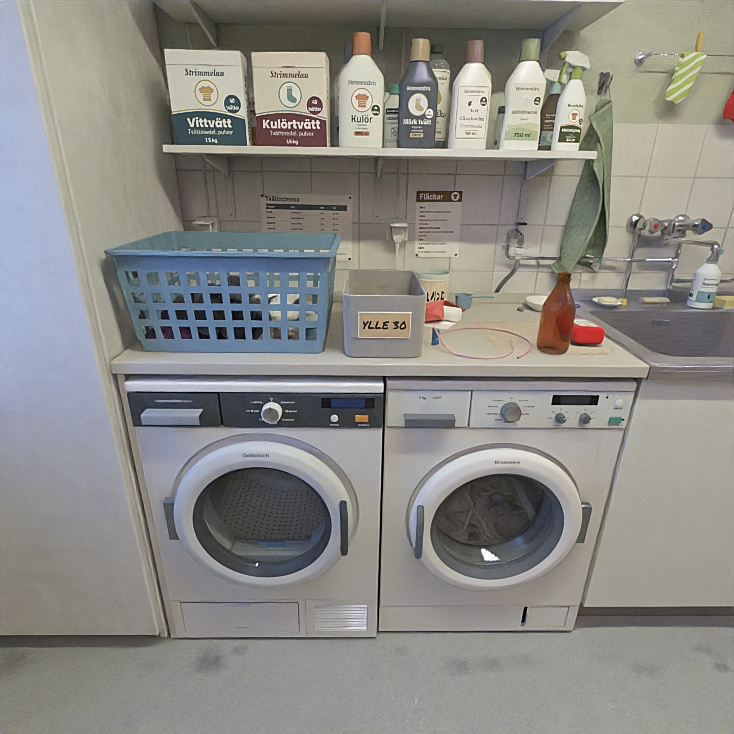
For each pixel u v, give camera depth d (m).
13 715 1.199
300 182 1.485
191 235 1.316
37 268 0.939
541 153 1.233
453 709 1.227
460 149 1.227
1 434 1.082
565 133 1.248
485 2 1.124
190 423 1.068
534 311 1.486
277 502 1.614
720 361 1.100
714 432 1.161
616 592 1.362
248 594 1.322
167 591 1.313
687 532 1.280
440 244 1.561
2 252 0.926
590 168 1.438
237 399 1.084
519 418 1.113
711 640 1.421
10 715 1.199
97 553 1.220
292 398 1.085
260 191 1.493
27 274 0.944
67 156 0.903
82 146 0.952
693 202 1.524
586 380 1.111
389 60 1.364
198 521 1.184
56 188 0.883
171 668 1.318
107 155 1.045
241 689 1.267
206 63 1.164
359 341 1.069
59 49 0.877
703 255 1.590
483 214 1.529
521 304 1.565
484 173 1.482
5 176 0.874
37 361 1.015
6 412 1.061
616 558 1.312
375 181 1.473
